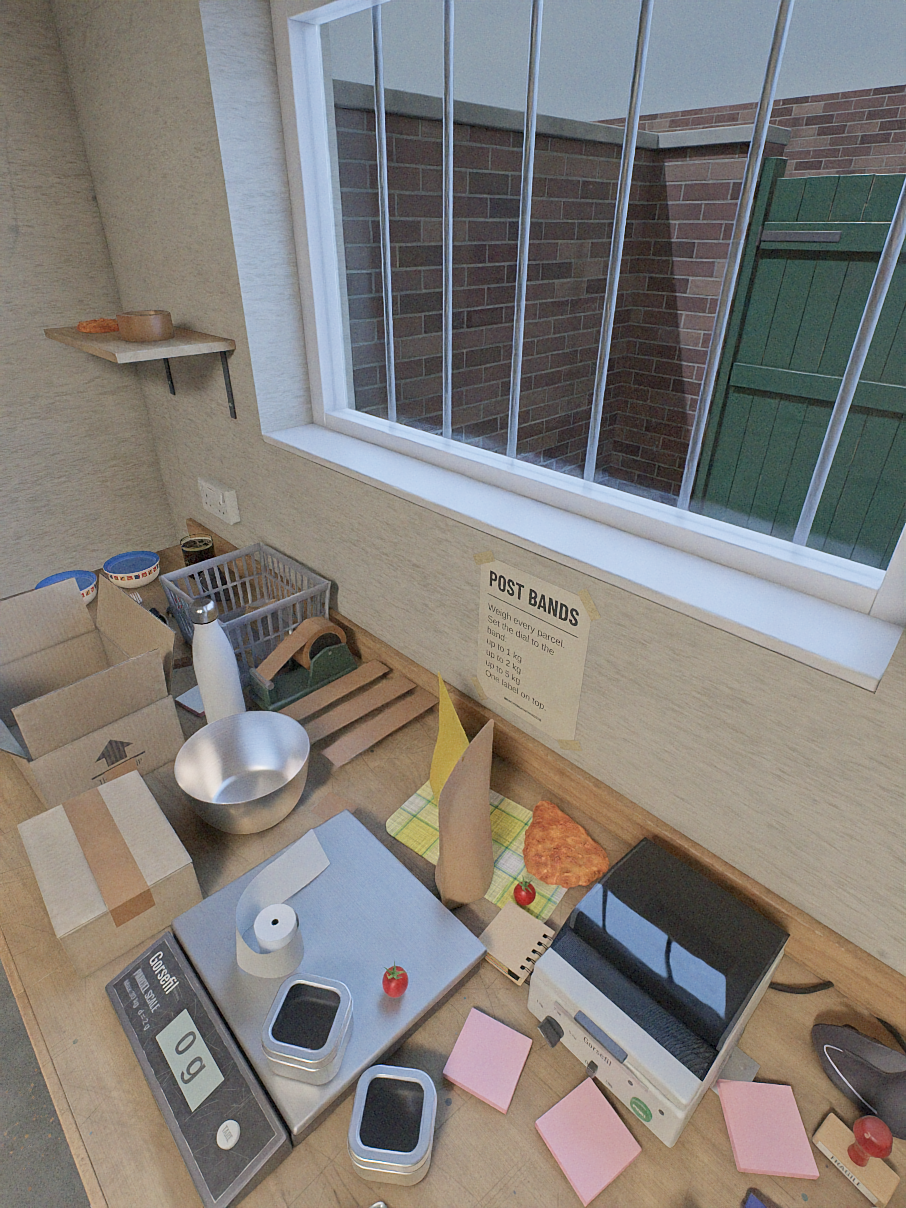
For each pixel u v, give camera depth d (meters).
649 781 0.913
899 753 0.647
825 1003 0.771
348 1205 0.610
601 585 0.849
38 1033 0.739
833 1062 0.699
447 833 0.786
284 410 1.391
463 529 1.010
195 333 1.390
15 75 1.377
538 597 0.941
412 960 0.761
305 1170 0.633
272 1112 0.637
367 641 1.326
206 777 1.042
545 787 1.064
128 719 1.021
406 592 1.190
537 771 1.064
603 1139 0.647
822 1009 0.765
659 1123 0.637
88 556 1.857
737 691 0.757
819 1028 0.717
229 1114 0.642
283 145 1.187
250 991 0.730
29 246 1.501
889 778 0.664
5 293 1.502
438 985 0.736
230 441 1.499
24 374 1.587
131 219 1.460
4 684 1.147
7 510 1.671
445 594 1.105
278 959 0.723
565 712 0.988
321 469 1.252
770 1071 0.708
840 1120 0.654
